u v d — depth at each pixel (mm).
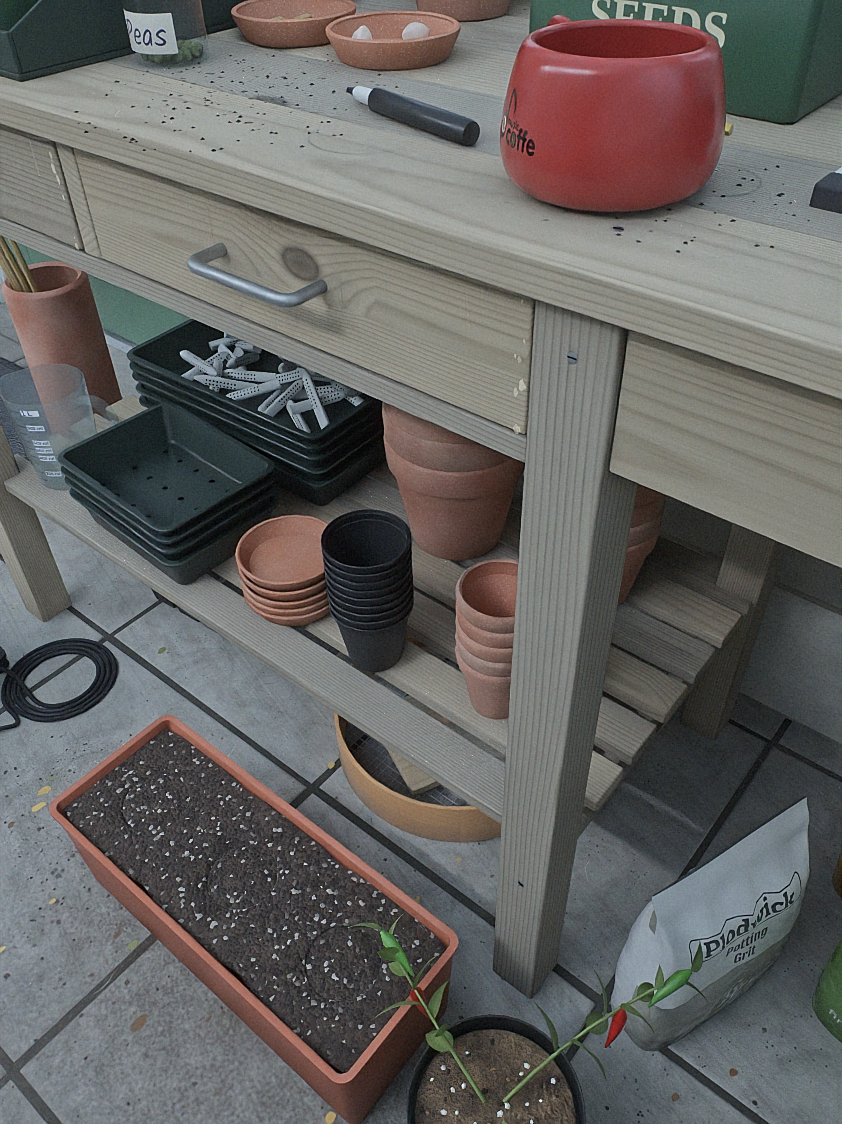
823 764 1252
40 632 1465
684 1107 939
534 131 471
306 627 1096
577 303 454
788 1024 998
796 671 1251
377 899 956
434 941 922
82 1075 973
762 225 479
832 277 432
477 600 923
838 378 389
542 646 656
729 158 557
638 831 1179
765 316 404
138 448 1245
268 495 1151
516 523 1219
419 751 945
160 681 1384
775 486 466
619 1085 955
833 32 588
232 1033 1002
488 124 615
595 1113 936
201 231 658
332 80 704
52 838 1187
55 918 1105
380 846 1170
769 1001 1016
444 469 1035
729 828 1179
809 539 470
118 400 1539
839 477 440
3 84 712
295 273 616
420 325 566
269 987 891
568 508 563
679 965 853
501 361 539
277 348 677
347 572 913
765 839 873
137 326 2083
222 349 1402
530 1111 821
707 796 1216
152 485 1203
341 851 986
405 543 943
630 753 939
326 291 606
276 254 618
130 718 1332
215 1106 948
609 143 455
